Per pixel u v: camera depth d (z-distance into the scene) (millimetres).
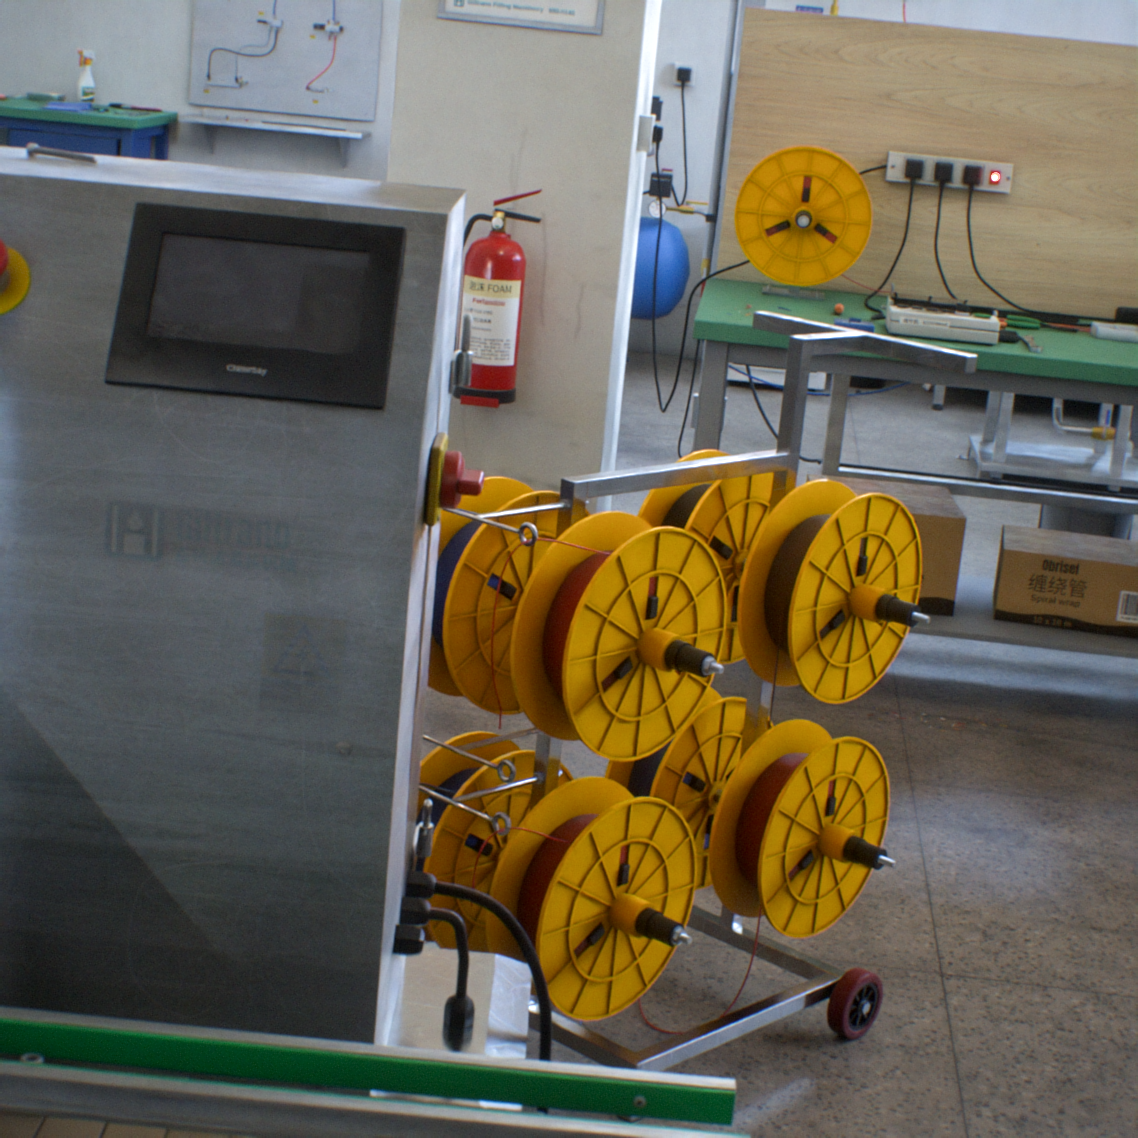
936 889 3753
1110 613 4773
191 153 9238
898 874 3804
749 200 4843
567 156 5252
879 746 4475
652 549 2724
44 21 9166
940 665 5092
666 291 8598
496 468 5451
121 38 9152
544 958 2761
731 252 5135
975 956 3493
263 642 1640
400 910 1907
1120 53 4943
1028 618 4809
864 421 8160
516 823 2985
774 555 3058
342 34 9040
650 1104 1398
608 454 5666
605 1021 3150
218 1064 1400
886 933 3550
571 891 2769
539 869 2813
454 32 5208
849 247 4847
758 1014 3025
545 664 2751
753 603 3049
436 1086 1399
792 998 3081
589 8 5162
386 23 9032
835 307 4704
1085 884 3838
